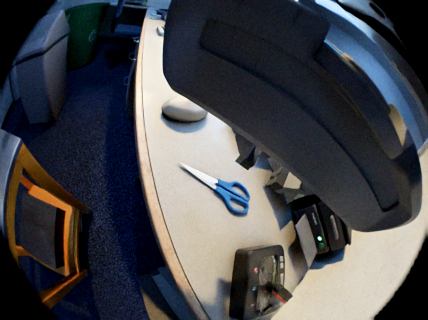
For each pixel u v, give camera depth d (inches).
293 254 9.42
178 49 2.15
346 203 2.24
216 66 2.09
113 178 28.71
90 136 28.75
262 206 10.16
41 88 10.87
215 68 2.13
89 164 26.02
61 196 9.70
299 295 6.32
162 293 13.27
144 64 10.89
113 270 18.15
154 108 9.00
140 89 9.09
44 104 14.70
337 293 3.76
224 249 6.83
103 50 44.71
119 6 19.82
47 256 5.18
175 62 2.47
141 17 49.01
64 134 23.33
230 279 5.94
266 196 11.01
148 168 6.86
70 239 11.63
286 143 2.44
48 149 18.56
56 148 20.56
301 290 6.83
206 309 4.31
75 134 25.80
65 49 13.19
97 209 23.04
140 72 10.02
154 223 5.73
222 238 7.14
